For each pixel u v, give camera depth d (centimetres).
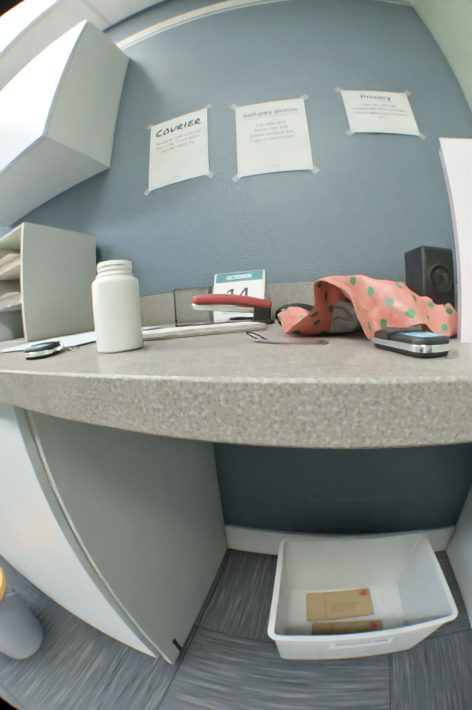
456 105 44.4
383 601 59.0
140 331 24.7
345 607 59.5
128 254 79.5
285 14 46.0
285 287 68.8
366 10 37.7
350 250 64.9
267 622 58.6
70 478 30.5
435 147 51.4
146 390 13.7
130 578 37.9
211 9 49.3
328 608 60.3
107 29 57.3
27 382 16.7
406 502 74.3
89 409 15.2
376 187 59.3
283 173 64.2
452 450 67.6
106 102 61.7
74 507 30.0
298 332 26.3
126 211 76.8
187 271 76.1
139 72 63.6
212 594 70.3
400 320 20.5
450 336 22.9
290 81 55.8
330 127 57.8
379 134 54.9
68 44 34.7
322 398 11.6
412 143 53.1
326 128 58.1
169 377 13.3
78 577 31.4
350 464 76.2
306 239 66.9
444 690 19.3
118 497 40.0
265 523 88.0
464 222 16.3
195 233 73.3
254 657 45.7
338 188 61.9
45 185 71.0
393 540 63.3
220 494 89.5
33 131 43.8
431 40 36.3
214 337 30.3
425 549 55.7
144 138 70.0
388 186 58.4
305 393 11.8
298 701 29.6
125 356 20.5
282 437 12.4
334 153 59.6
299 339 22.9
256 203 67.7
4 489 31.4
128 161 73.0
